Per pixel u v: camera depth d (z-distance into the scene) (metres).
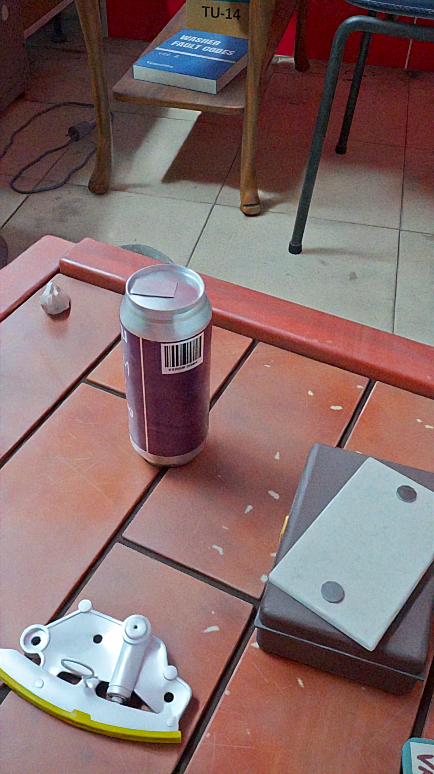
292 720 0.358
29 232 1.447
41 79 2.027
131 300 0.386
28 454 0.479
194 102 1.431
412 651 0.342
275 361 0.554
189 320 0.388
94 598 0.403
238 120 1.867
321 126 1.242
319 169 1.681
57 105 1.888
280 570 0.365
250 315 0.575
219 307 0.581
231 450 0.487
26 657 0.381
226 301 0.587
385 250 1.438
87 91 1.975
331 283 1.350
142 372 0.409
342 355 0.547
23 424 0.499
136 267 0.619
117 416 0.507
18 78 1.864
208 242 1.440
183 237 1.451
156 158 1.698
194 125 1.836
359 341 0.555
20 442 0.491
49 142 1.742
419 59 2.135
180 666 0.376
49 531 0.435
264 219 1.510
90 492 0.458
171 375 0.406
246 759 0.345
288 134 1.814
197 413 0.439
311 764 0.344
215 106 1.425
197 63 1.502
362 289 1.339
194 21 1.697
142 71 1.490
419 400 0.527
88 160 1.680
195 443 0.457
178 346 0.392
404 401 0.526
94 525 0.439
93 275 0.617
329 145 1.775
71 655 0.372
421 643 0.345
